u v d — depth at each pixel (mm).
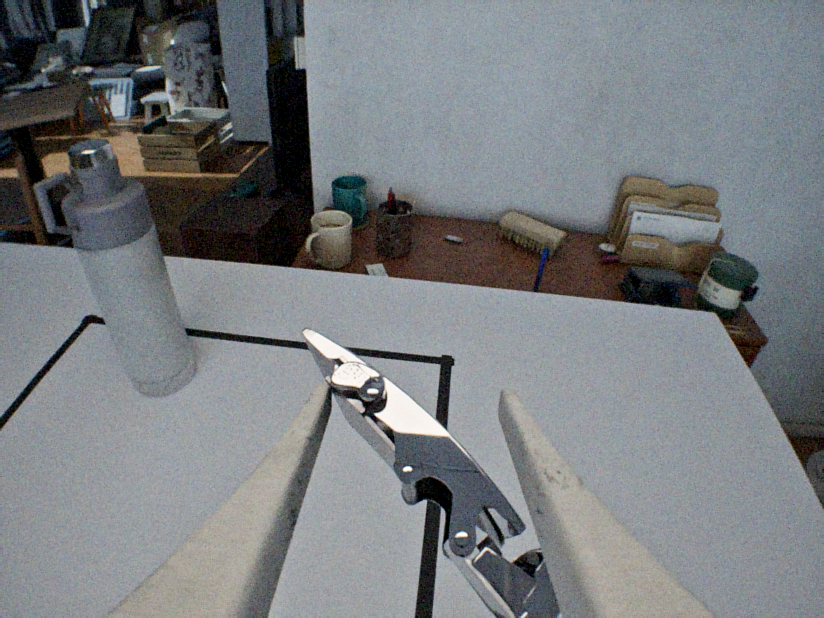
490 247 1078
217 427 476
